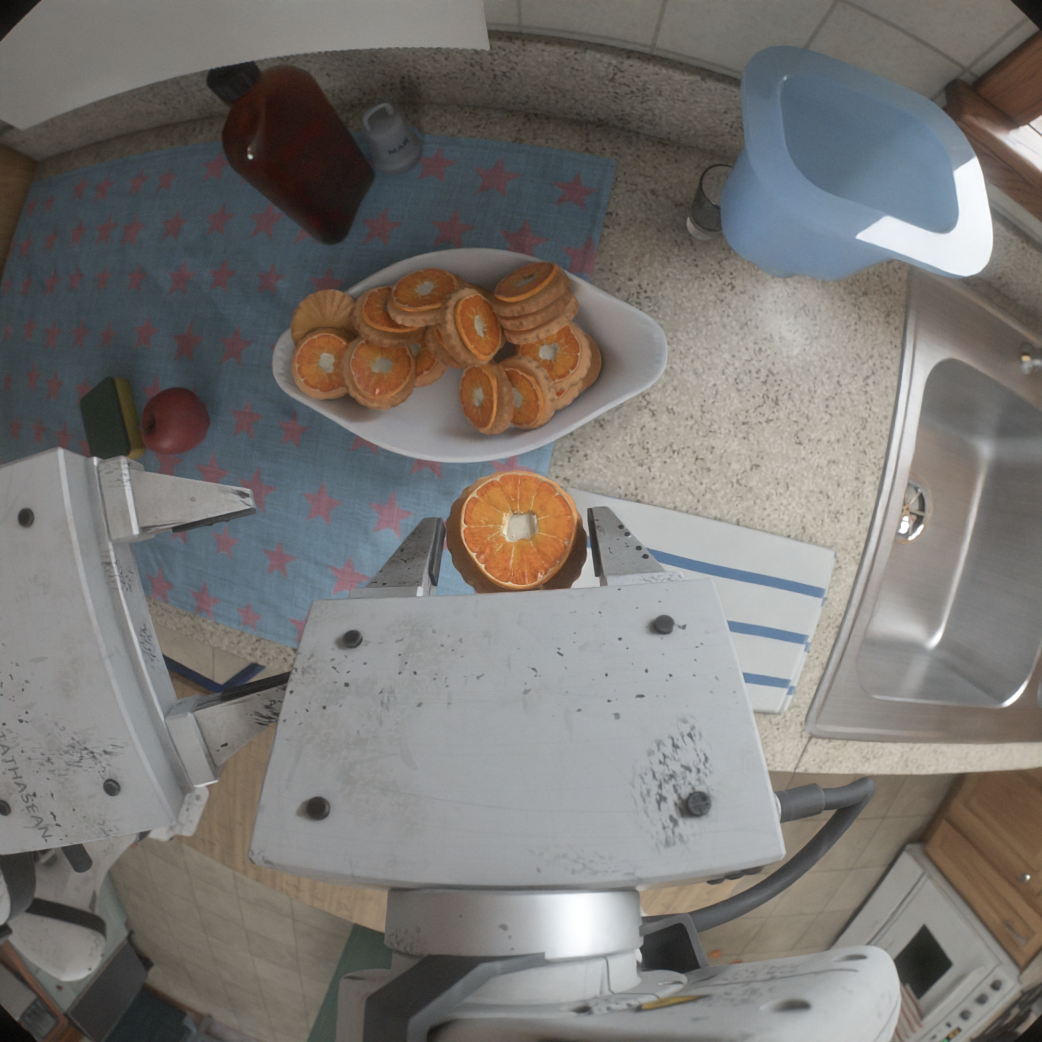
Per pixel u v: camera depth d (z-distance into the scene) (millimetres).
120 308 411
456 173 382
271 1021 1915
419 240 393
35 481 104
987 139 173
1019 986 582
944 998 786
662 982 78
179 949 1837
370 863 92
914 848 1419
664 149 370
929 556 600
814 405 400
